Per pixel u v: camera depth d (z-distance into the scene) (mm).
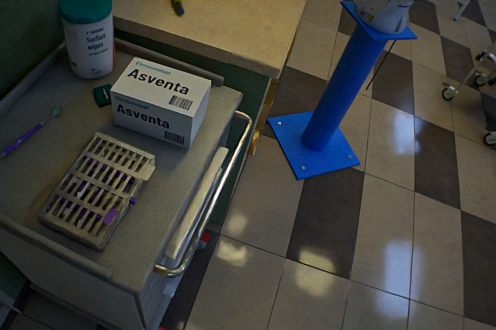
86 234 590
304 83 2221
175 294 1413
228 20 939
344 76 1514
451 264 1705
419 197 1900
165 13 912
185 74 735
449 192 1962
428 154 2093
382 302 1539
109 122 761
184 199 695
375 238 1712
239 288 1472
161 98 688
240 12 970
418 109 2306
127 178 661
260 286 1492
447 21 3142
